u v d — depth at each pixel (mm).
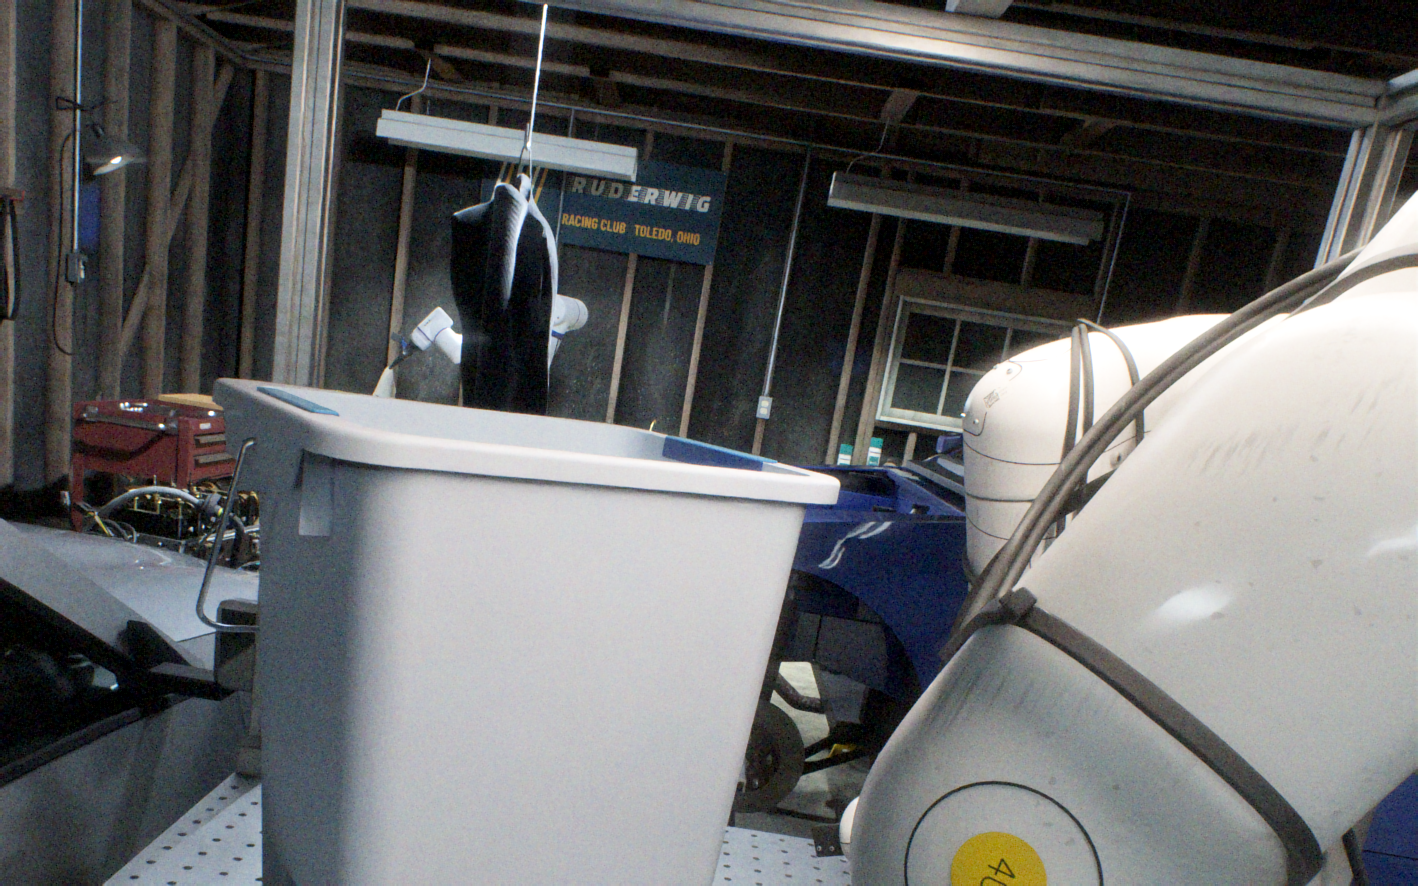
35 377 4717
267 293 6287
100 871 992
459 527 582
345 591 593
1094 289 5976
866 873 242
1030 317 5981
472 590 598
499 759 642
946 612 2478
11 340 4379
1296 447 201
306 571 652
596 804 688
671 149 5967
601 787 686
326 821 650
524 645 625
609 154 5409
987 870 222
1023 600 217
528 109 5882
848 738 2946
